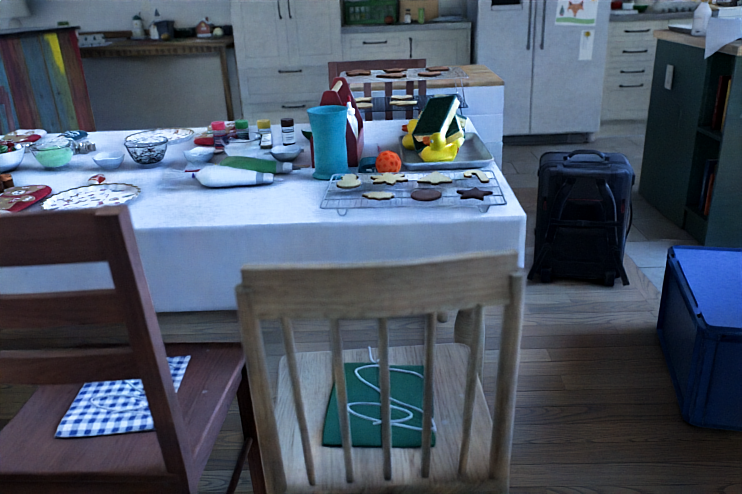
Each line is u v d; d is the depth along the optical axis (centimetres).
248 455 158.7
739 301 185.4
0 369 101.1
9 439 120.8
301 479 107.6
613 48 472.5
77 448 117.5
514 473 169.9
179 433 107.4
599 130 501.7
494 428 100.9
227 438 188.2
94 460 114.3
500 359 94.2
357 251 136.6
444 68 208.4
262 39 475.1
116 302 95.0
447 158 166.4
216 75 544.8
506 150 480.3
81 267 139.6
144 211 146.1
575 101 468.5
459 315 152.3
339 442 114.8
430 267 84.5
